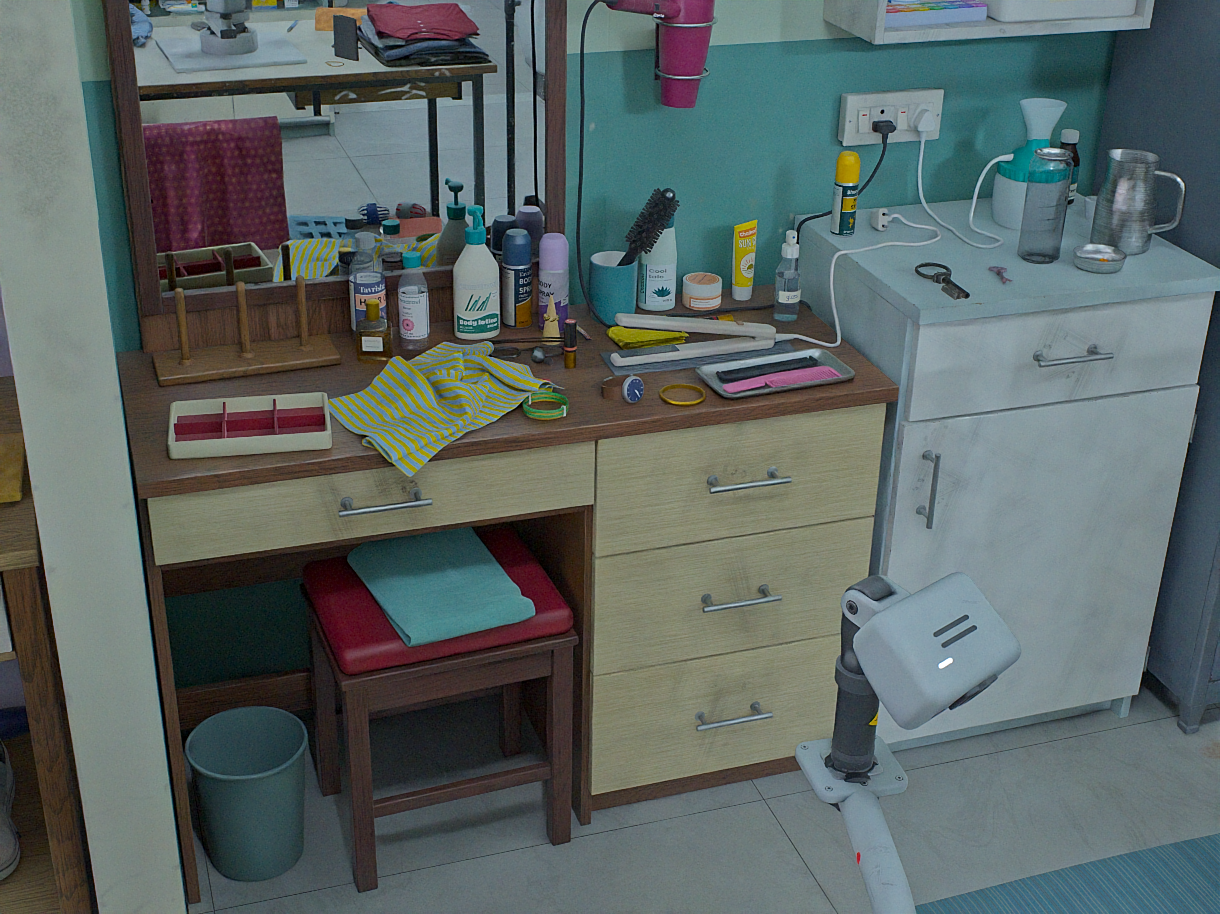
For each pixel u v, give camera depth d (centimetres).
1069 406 257.0
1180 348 259.0
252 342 253.2
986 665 99.3
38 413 185.5
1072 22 256.9
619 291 259.4
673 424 233.4
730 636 255.6
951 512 258.8
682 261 274.5
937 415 249.5
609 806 269.6
